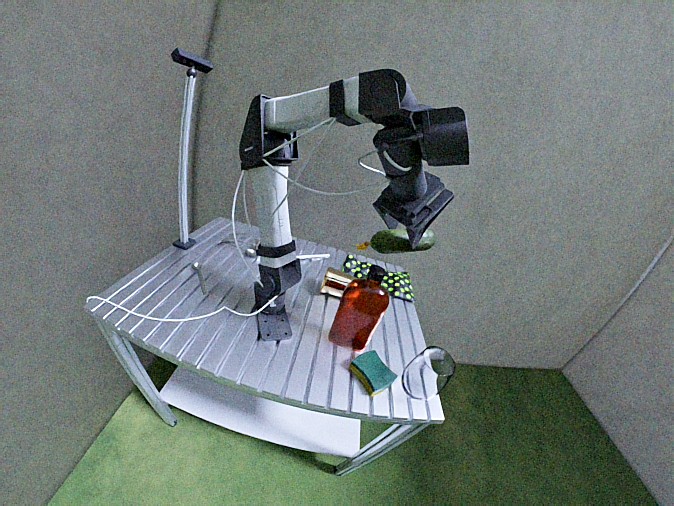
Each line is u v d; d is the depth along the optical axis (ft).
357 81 0.788
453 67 2.220
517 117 2.393
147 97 1.725
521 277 3.606
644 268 3.231
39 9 0.539
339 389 1.254
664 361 2.466
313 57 2.314
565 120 2.264
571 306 3.889
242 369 1.214
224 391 2.428
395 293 2.333
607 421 3.172
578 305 3.868
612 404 3.233
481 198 3.020
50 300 1.201
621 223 2.838
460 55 2.128
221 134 2.831
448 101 2.447
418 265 3.629
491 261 3.497
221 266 1.998
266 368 1.287
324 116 0.950
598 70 1.802
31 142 0.832
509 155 2.666
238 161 3.019
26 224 0.934
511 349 4.601
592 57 1.741
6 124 0.647
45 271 1.139
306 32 2.150
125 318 1.155
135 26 1.193
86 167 1.343
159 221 2.644
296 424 2.339
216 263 2.013
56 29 0.680
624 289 3.566
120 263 2.055
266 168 1.197
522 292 3.766
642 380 2.781
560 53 1.836
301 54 2.297
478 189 2.963
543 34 1.769
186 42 1.842
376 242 1.278
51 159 1.012
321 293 2.082
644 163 2.243
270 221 1.261
